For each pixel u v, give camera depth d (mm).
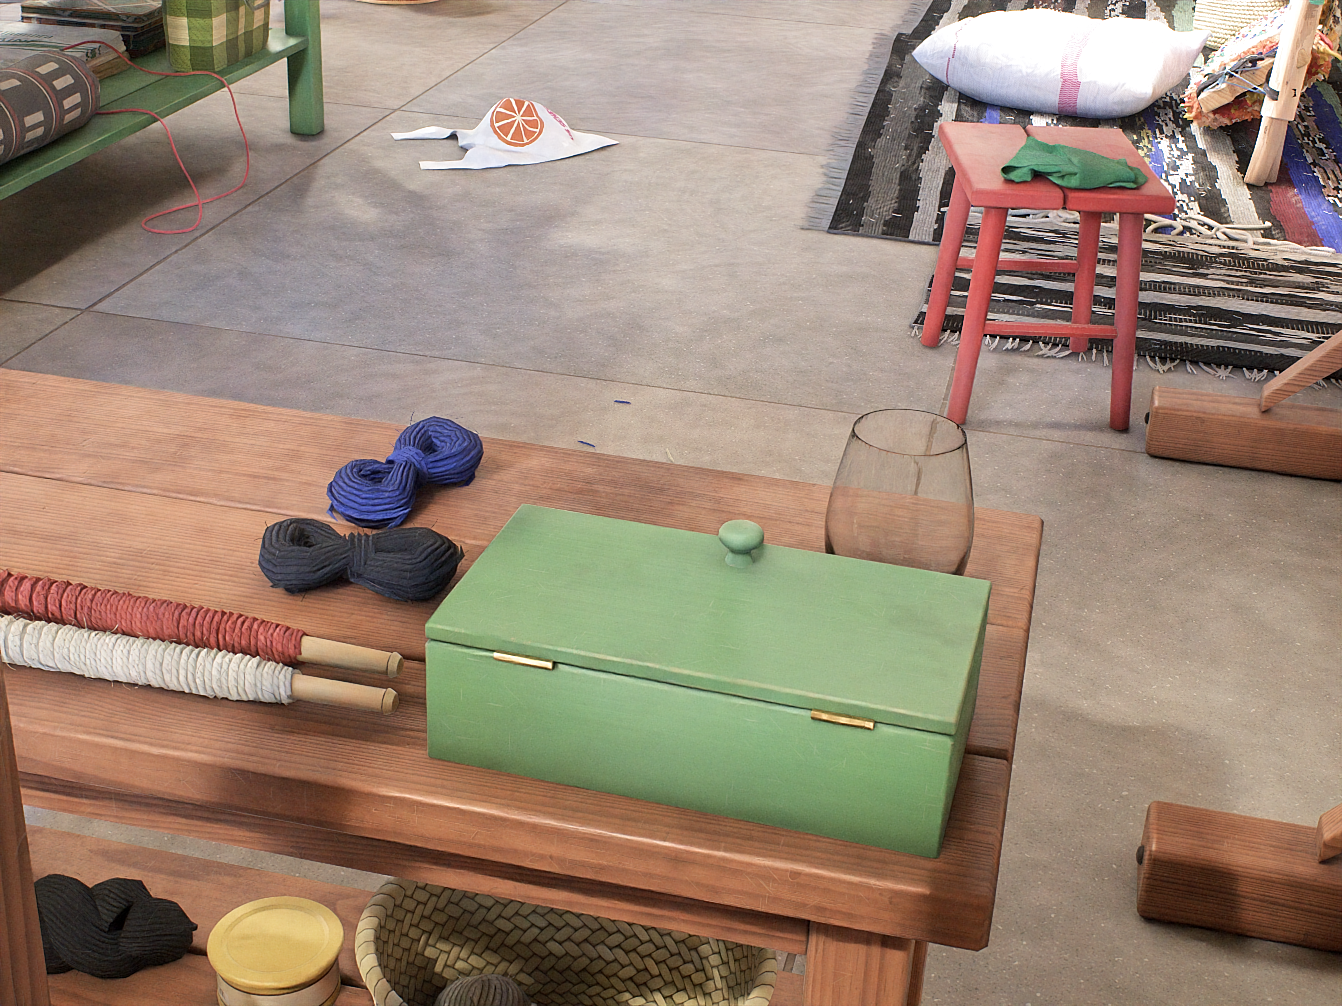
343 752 884
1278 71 3590
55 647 922
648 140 3773
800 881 823
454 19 4743
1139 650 1995
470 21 4730
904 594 895
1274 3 4688
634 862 841
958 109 4101
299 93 3654
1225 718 1879
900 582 906
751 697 819
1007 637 1012
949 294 2735
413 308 2837
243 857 1602
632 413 2509
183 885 1362
